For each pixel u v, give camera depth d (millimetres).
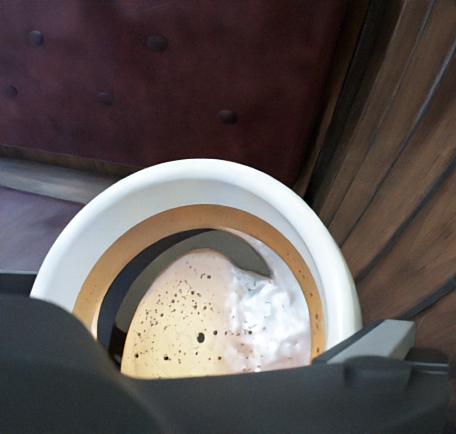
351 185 432
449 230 185
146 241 89
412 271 223
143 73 443
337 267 57
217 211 82
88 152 606
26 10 372
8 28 397
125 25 384
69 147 604
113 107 504
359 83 474
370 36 433
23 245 653
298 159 532
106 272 89
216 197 80
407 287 226
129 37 398
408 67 283
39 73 465
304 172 642
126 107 500
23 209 687
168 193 82
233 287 77
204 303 78
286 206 64
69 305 84
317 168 743
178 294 81
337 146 562
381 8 385
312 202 727
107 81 463
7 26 394
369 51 432
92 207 82
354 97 496
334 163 564
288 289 73
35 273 86
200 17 363
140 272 87
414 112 262
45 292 79
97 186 758
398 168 283
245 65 407
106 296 88
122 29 389
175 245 87
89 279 87
